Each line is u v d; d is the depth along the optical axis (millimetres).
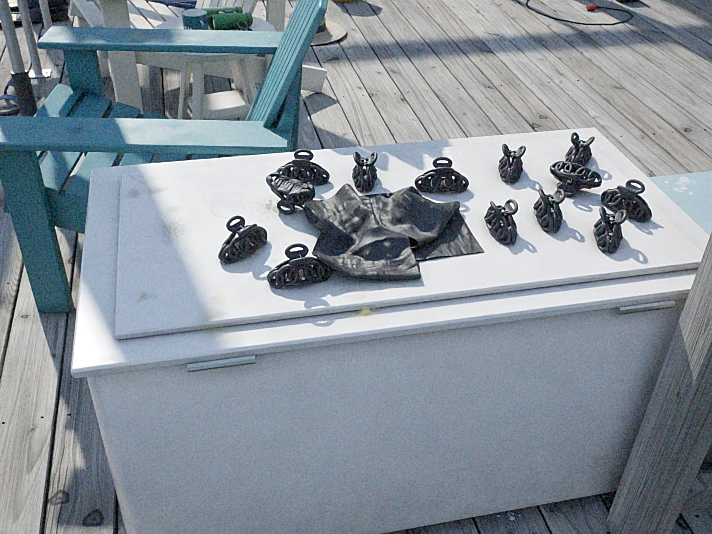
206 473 1296
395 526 1511
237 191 1468
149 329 1142
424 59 3653
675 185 1725
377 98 3278
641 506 1443
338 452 1340
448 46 3803
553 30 4042
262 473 1328
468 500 1514
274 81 1927
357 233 1347
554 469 1516
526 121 3146
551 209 1421
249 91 2628
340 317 1196
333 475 1374
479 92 3357
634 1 4476
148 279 1238
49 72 3395
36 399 1827
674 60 3729
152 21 3008
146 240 1327
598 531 1573
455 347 1249
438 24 4073
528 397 1366
